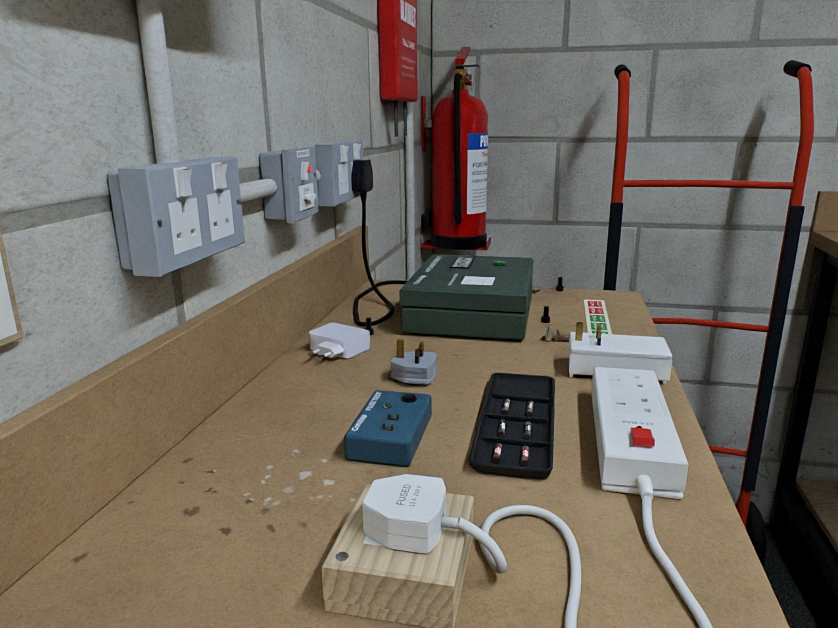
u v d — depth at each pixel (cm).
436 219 164.9
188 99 60.3
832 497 172.5
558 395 67.8
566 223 175.1
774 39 151.7
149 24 51.5
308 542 44.7
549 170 171.8
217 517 47.6
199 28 61.4
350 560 37.7
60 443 44.1
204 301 64.9
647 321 91.7
